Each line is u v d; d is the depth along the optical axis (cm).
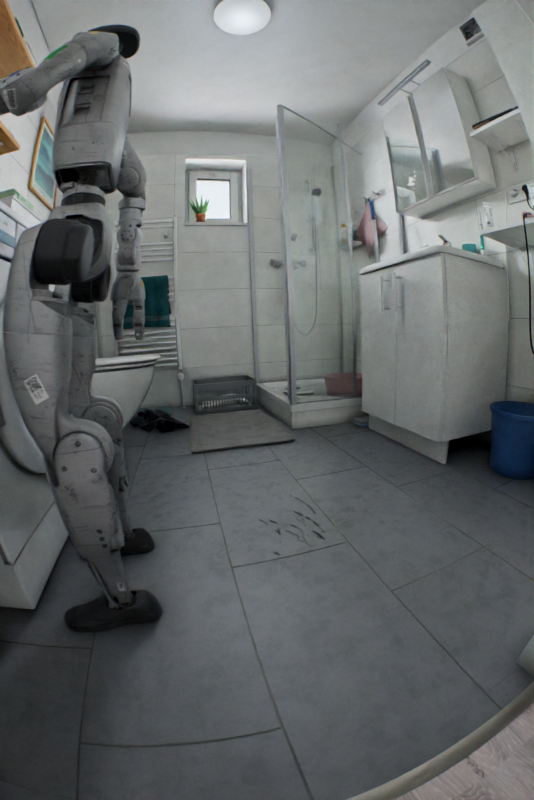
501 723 20.6
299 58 121.5
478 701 26.2
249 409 224.0
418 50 98.3
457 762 17.4
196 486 108.9
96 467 41.2
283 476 115.4
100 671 35.7
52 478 41.6
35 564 50.6
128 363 125.2
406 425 129.8
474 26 58.8
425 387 116.1
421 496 92.5
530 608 40.2
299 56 119.6
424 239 155.1
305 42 106.5
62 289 52.9
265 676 38.4
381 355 143.5
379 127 163.3
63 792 12.0
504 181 94.4
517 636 35.3
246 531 81.4
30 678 29.5
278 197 231.4
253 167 220.7
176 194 210.0
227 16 80.1
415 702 29.7
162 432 174.7
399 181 142.0
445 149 104.7
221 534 80.1
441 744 21.3
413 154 125.3
